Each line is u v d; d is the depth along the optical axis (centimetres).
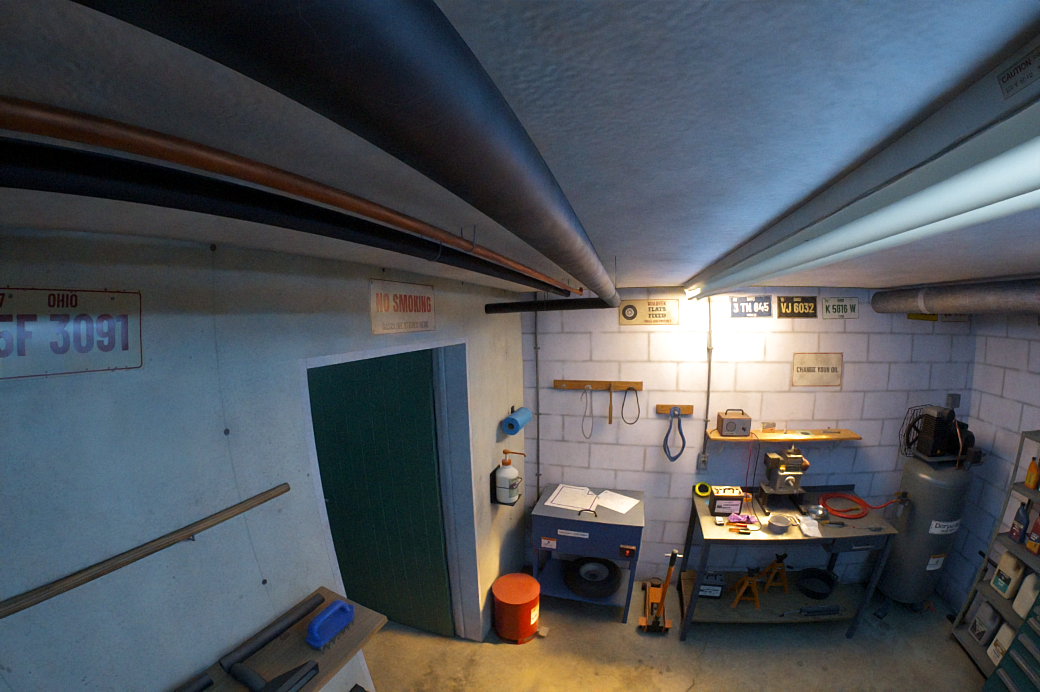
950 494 108.3
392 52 8.3
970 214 16.8
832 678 109.5
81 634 29.4
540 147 37.2
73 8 7.1
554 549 216.9
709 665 152.2
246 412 71.8
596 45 19.8
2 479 24.4
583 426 253.7
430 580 199.3
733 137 30.4
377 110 10.2
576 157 39.7
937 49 9.0
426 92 10.4
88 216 33.1
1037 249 29.2
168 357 54.8
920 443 136.0
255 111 24.0
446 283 160.3
